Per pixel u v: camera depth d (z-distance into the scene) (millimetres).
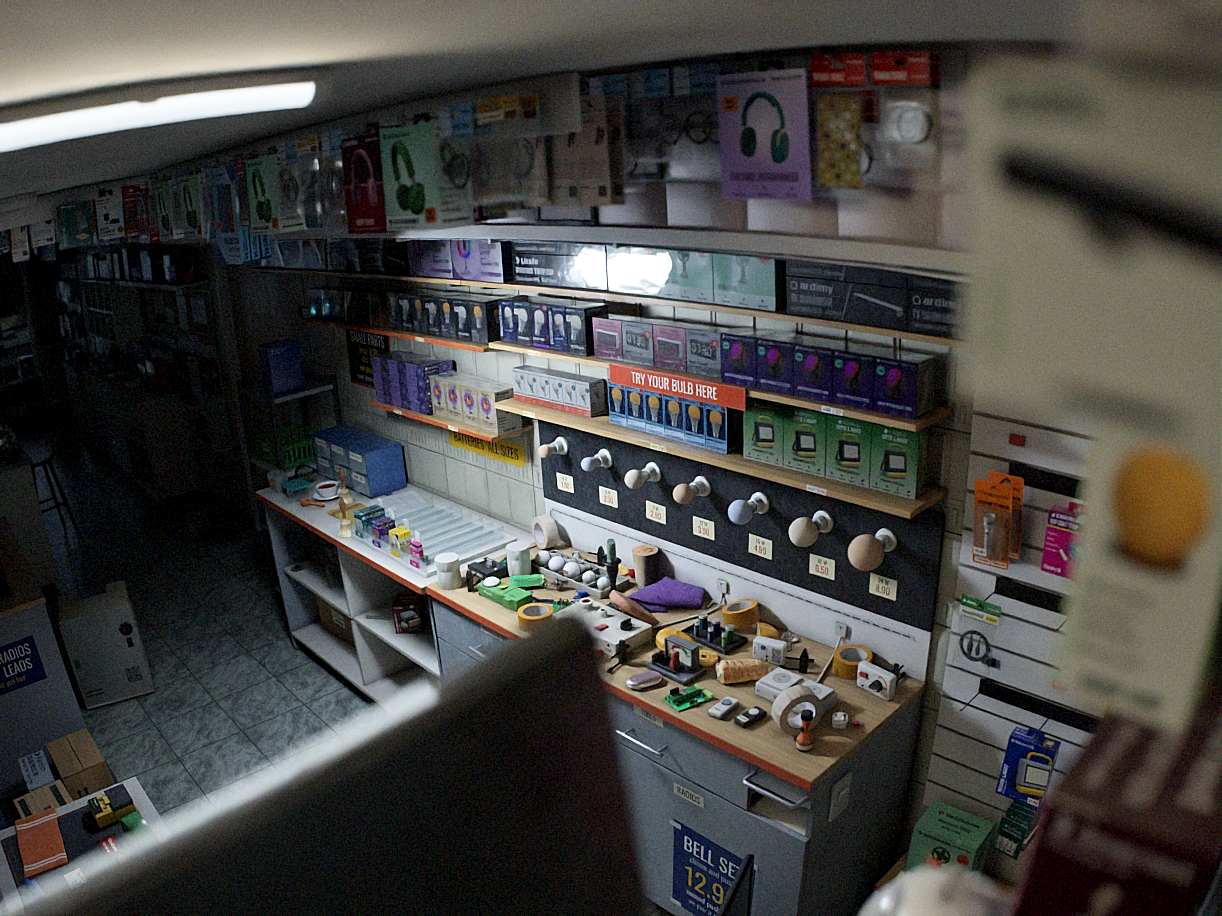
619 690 2489
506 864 355
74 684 4173
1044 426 1951
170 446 6504
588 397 2905
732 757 2247
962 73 1231
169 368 6676
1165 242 188
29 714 3113
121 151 1668
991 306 233
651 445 2653
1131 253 196
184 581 5340
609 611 2802
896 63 1239
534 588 3085
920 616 2347
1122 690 375
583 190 1469
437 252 3184
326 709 4004
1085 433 1864
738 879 2137
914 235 1400
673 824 2514
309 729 3852
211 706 4018
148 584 5311
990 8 679
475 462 3732
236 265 5318
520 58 1113
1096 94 188
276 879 274
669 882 2621
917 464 2110
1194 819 355
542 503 3469
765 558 2705
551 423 3264
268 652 4502
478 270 3030
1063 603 2010
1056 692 2082
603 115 1390
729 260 2268
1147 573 354
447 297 3299
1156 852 352
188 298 5915
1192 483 328
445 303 3301
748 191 1467
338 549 3750
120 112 818
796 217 1559
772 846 2230
